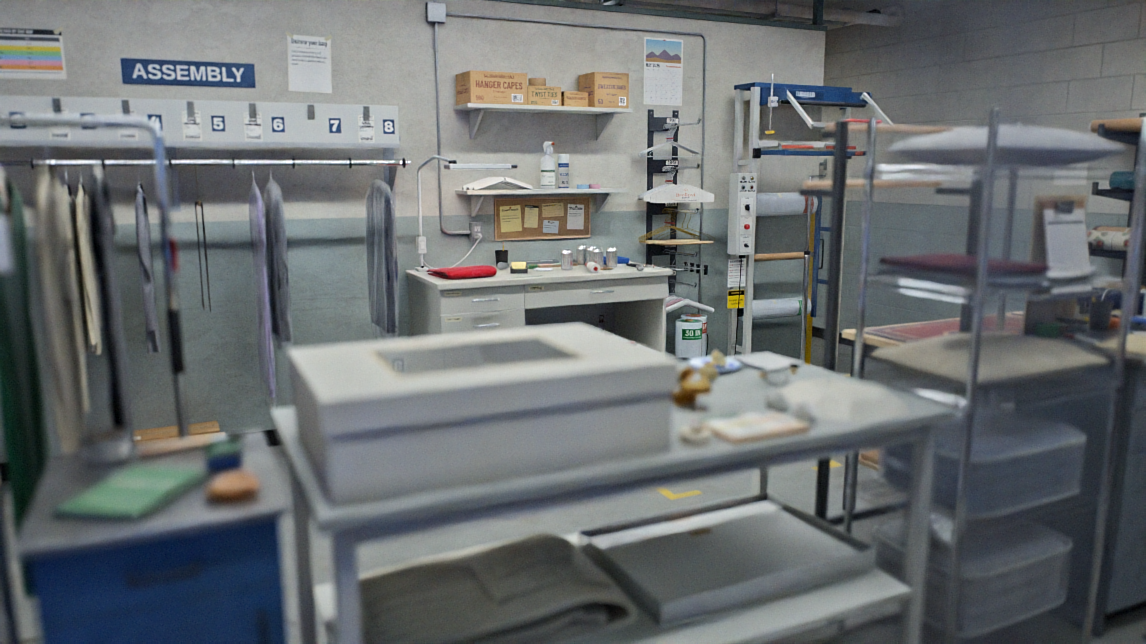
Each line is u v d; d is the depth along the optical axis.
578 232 5.107
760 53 5.481
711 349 5.693
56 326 1.847
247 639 1.473
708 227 5.523
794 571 2.235
